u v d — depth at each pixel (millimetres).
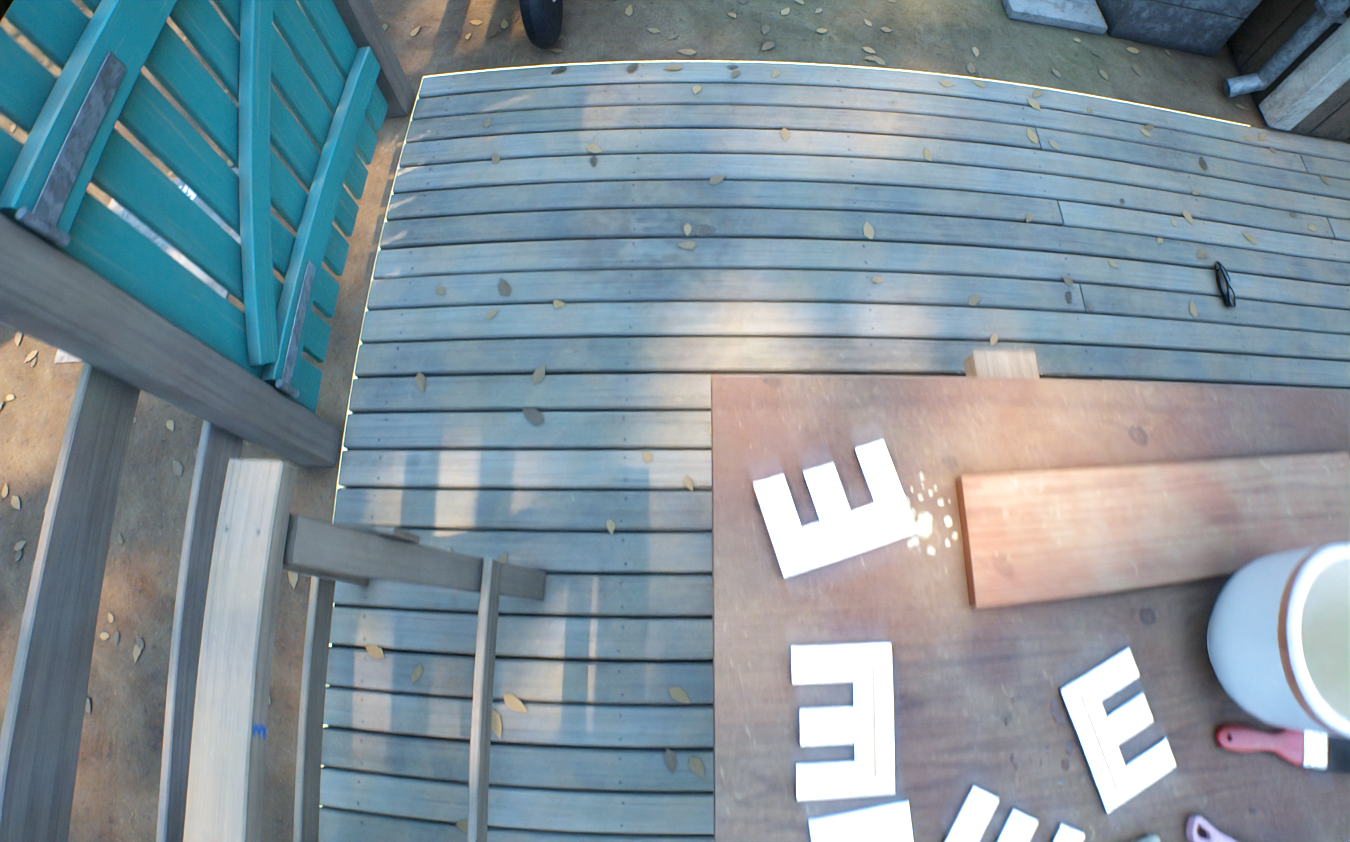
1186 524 665
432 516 1459
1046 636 650
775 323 1600
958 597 663
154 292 906
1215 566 651
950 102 1828
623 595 1414
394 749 1307
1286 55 1676
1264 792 592
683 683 1362
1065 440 713
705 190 1712
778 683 639
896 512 682
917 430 715
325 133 1408
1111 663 634
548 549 1442
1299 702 485
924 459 706
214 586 688
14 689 694
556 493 1477
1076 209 1723
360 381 1552
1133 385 734
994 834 591
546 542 1446
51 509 769
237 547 703
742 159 1745
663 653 1380
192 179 970
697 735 1331
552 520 1460
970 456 707
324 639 1162
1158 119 1853
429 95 1829
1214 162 1811
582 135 1768
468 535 1448
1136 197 1748
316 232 1362
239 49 1042
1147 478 681
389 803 1272
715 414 719
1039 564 654
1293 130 1866
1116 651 644
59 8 666
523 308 1608
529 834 1264
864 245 1667
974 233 1687
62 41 679
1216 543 659
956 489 695
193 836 602
